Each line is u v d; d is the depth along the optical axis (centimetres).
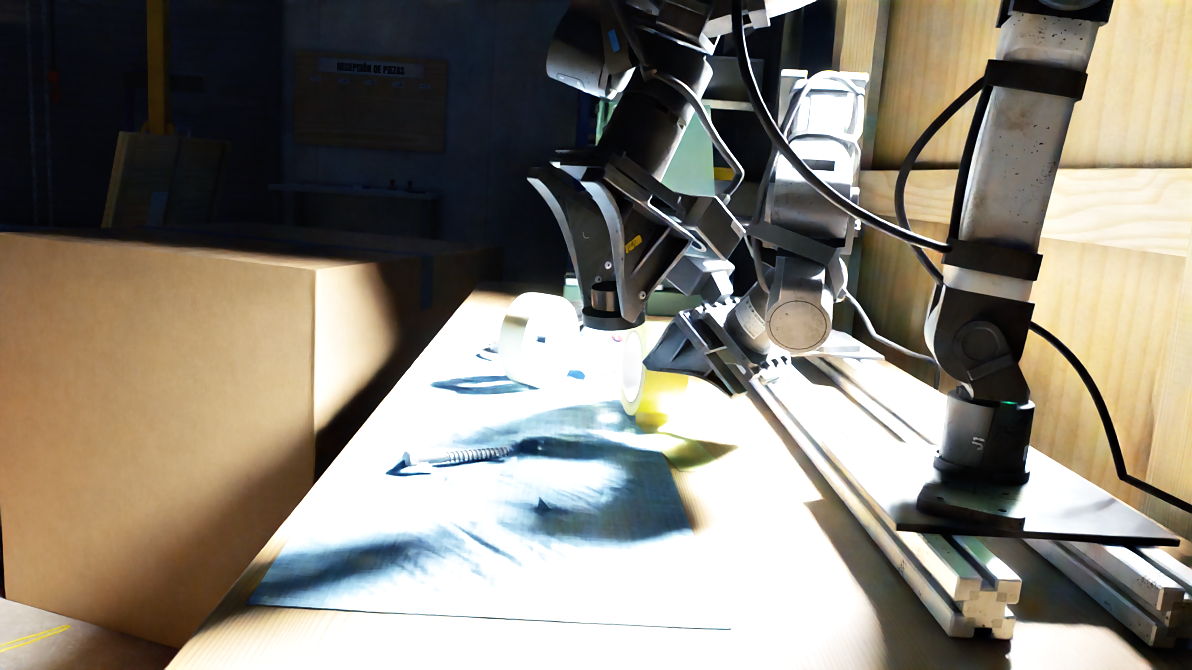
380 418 93.4
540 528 67.2
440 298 231.7
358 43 597.9
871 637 54.2
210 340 192.3
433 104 604.3
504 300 182.9
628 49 68.0
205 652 47.7
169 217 367.2
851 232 80.8
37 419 212.5
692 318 89.2
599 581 59.1
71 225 607.7
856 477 69.6
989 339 64.8
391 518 67.2
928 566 58.4
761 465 86.3
